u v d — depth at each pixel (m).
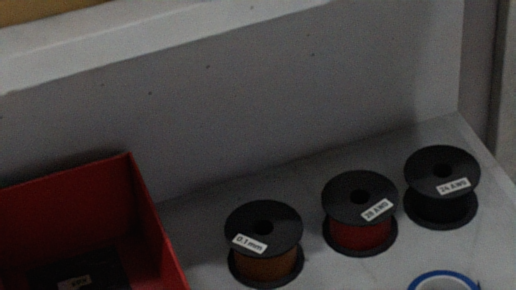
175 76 0.858
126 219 0.891
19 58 0.527
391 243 0.882
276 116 0.915
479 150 0.945
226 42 0.856
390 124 0.962
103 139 0.871
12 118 0.832
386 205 0.866
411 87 0.945
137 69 0.843
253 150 0.928
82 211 0.872
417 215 0.899
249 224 0.861
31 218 0.860
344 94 0.925
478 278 0.858
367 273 0.867
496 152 1.030
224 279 0.870
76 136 0.860
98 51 0.539
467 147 0.948
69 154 0.868
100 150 0.876
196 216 0.914
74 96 0.839
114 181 0.865
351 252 0.878
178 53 0.847
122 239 0.896
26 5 0.533
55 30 0.536
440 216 0.888
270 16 0.561
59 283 0.867
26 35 0.534
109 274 0.872
